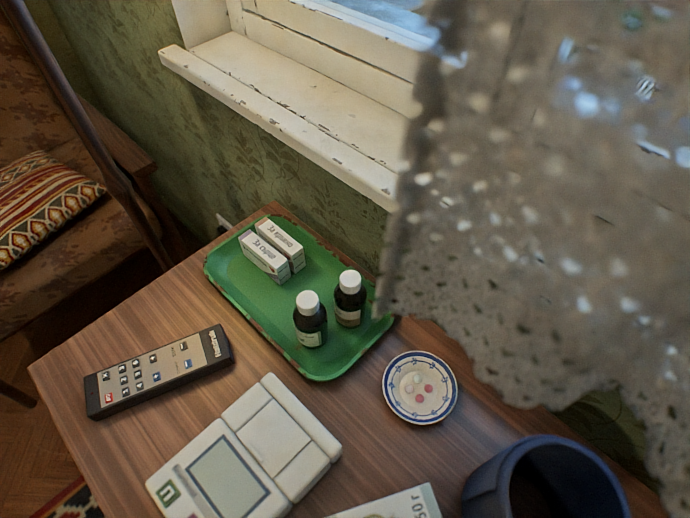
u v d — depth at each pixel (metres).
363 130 0.545
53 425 1.138
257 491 0.383
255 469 0.396
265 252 0.559
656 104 0.126
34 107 1.177
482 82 0.175
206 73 0.647
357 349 0.509
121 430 0.456
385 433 0.454
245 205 0.971
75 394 0.482
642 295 0.164
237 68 0.655
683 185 0.130
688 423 0.237
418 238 0.260
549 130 0.173
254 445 0.410
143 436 0.452
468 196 0.224
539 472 0.392
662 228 0.141
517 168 0.197
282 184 0.749
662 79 0.125
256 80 0.630
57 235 1.028
